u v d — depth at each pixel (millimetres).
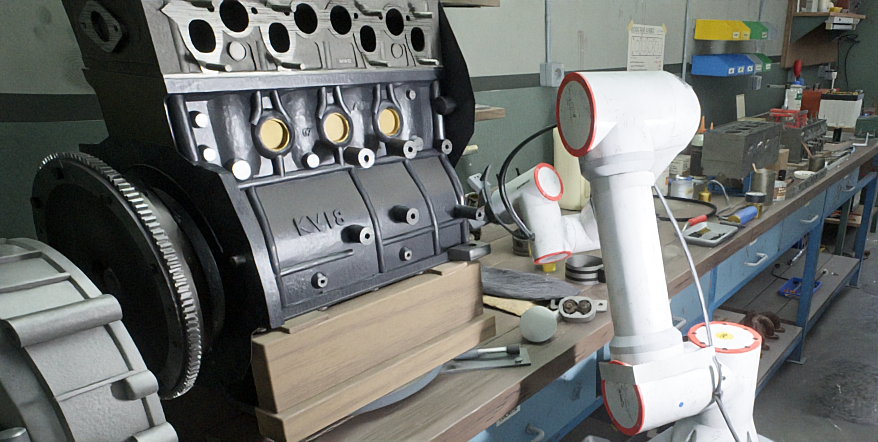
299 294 842
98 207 711
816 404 2710
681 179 2468
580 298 1248
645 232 964
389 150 919
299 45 806
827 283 3526
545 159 2151
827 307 3683
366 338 908
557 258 1346
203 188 716
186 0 691
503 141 1955
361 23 866
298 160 841
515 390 1044
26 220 1059
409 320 969
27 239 699
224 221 716
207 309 737
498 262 1591
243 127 772
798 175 2569
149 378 659
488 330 1107
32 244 685
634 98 940
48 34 1041
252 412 917
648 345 961
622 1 2343
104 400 640
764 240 2146
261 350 787
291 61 797
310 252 842
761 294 3364
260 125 784
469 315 1082
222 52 732
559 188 1337
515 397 1049
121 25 687
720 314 3094
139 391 651
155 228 678
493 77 1862
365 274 923
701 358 996
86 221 736
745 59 3100
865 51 4827
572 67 2172
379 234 923
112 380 641
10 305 620
